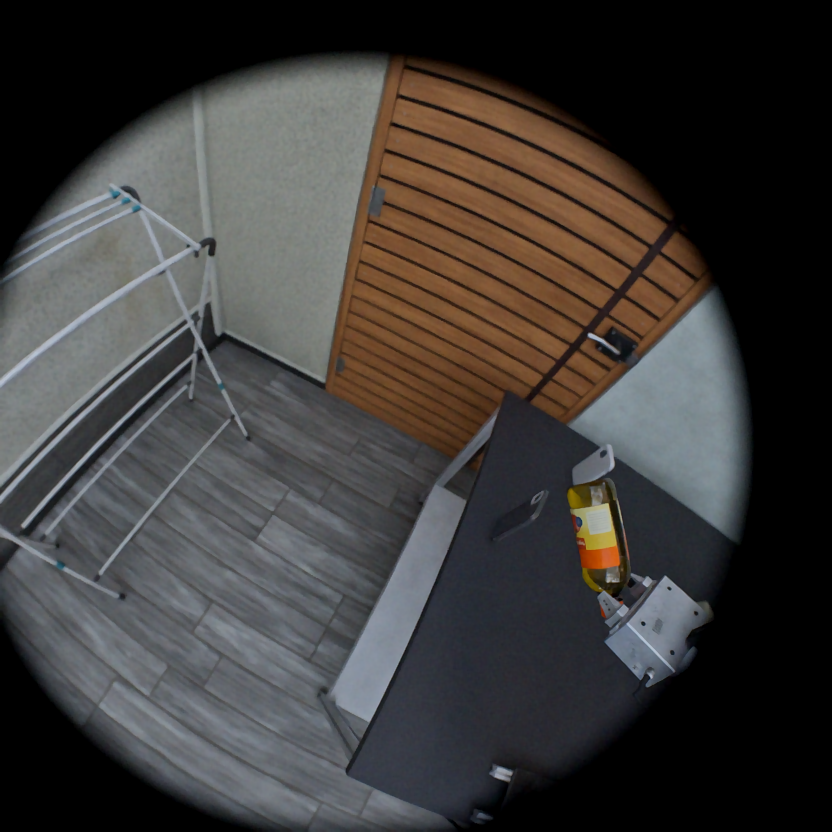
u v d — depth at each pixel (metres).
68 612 1.091
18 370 0.512
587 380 1.119
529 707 0.548
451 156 0.802
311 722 1.090
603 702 0.565
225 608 1.247
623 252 0.766
